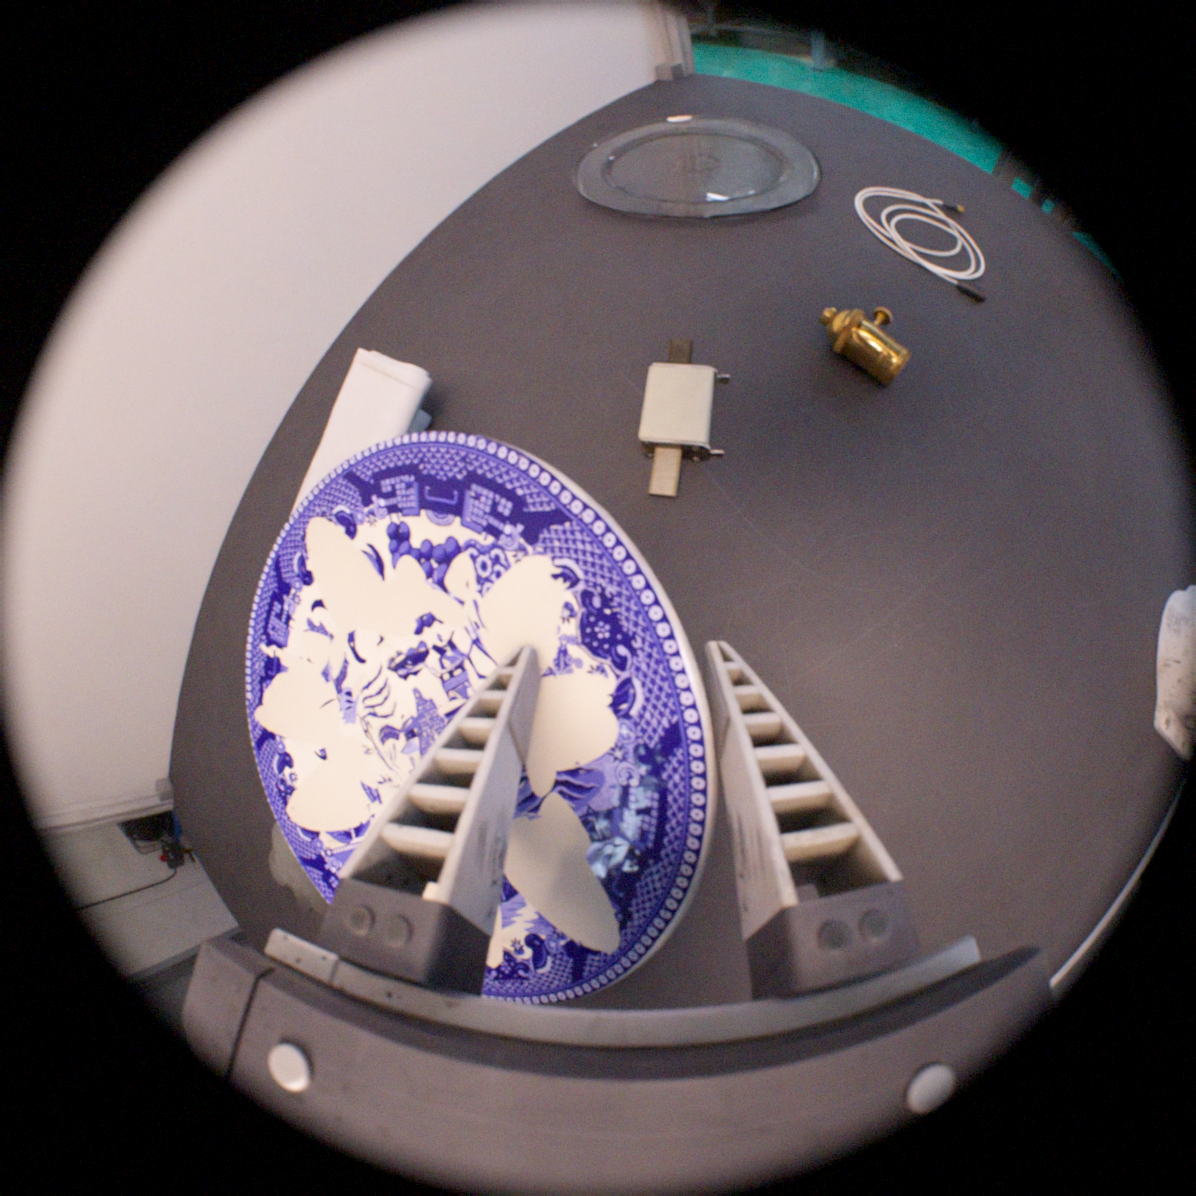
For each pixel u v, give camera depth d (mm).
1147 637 156
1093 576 187
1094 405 182
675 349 278
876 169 248
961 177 211
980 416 227
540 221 347
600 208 329
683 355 276
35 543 161
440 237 387
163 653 421
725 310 288
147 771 446
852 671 249
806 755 63
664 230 308
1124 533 173
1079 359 184
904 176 238
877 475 252
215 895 943
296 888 354
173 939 618
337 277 351
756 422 277
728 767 75
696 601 280
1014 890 181
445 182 345
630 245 315
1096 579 186
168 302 194
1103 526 183
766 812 54
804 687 257
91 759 309
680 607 282
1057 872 166
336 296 370
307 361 403
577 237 332
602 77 301
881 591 247
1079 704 185
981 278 219
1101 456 182
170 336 222
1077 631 192
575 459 310
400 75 167
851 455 257
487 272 356
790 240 275
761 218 284
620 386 305
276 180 191
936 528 237
